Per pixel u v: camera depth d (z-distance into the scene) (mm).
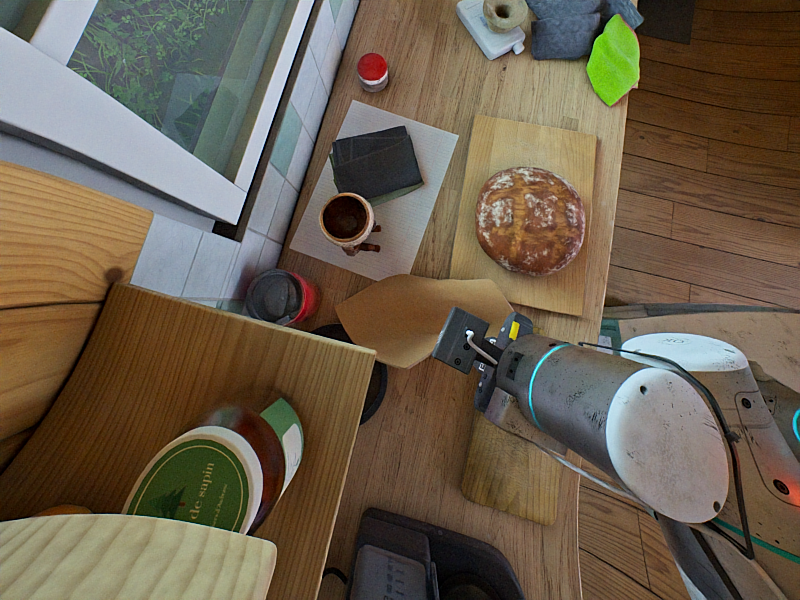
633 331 908
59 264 305
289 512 315
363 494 710
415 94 894
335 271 804
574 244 715
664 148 1824
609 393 337
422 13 943
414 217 828
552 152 839
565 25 876
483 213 741
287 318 618
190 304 354
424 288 749
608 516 1487
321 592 681
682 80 1905
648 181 1787
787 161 1805
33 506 323
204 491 224
